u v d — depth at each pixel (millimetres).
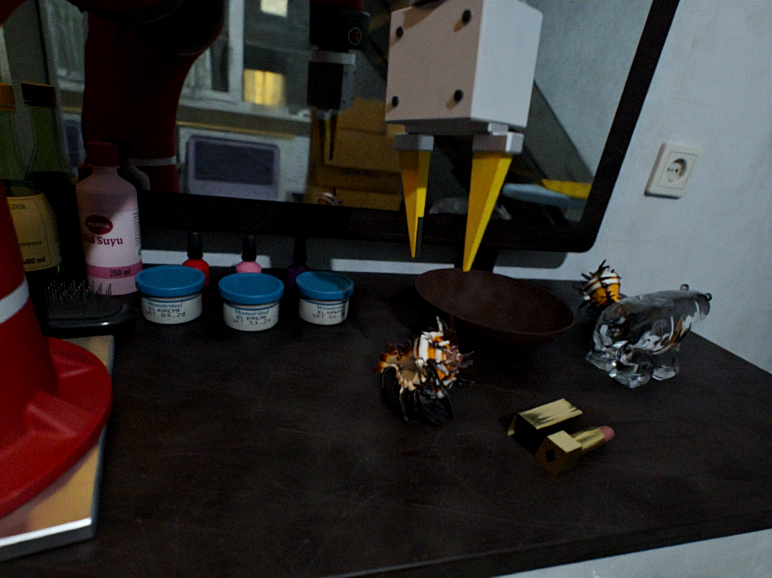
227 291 430
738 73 697
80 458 258
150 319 438
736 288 905
